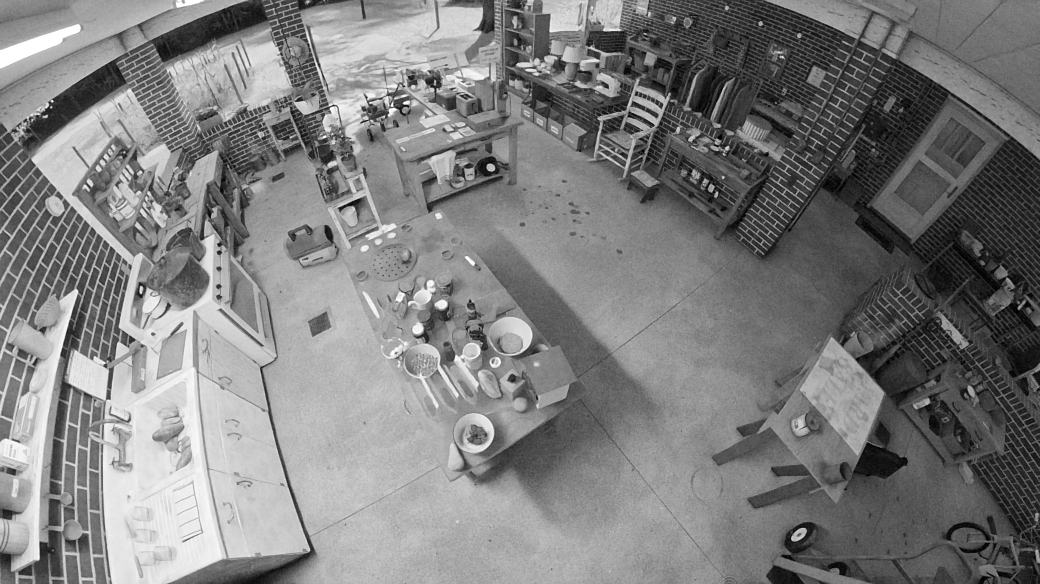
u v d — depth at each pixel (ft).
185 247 5.369
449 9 45.627
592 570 5.479
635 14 19.004
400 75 13.420
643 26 19.109
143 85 7.885
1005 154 6.010
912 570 4.274
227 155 12.656
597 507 6.239
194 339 5.080
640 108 12.714
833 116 6.396
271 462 5.814
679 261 10.340
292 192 12.515
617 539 5.830
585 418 7.411
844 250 11.132
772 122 15.642
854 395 5.083
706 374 8.015
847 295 9.662
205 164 9.359
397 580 5.264
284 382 7.660
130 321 4.656
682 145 10.360
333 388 7.659
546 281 9.747
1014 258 6.827
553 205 11.797
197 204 7.872
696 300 9.423
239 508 4.065
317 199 12.139
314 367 7.964
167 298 5.005
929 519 4.910
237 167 13.367
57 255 3.408
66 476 2.328
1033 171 5.127
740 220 11.294
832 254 10.930
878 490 5.721
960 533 4.384
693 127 11.124
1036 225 5.585
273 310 8.976
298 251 9.342
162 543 2.962
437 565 5.502
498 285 5.928
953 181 8.575
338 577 5.167
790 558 5.031
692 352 8.402
